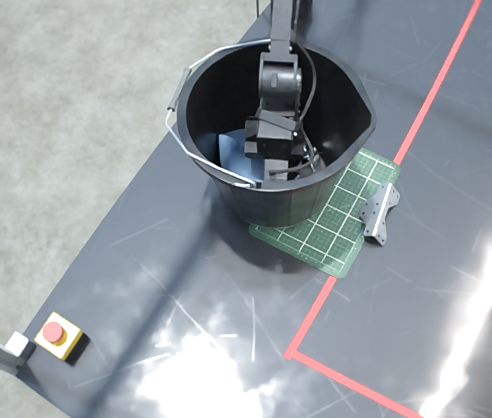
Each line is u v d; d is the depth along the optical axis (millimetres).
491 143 1237
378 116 1279
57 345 1022
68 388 1038
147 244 1165
